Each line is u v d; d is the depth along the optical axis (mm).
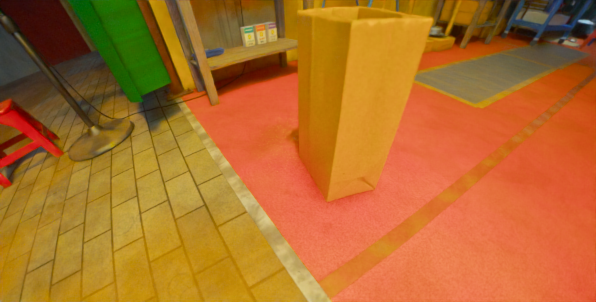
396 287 447
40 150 1058
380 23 263
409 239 515
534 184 595
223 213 613
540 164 653
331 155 478
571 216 508
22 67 3613
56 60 3874
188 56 1085
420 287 440
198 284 487
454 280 440
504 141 748
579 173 613
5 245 616
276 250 526
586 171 618
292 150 774
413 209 571
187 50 1060
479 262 458
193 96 1230
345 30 279
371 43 285
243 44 1192
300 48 443
